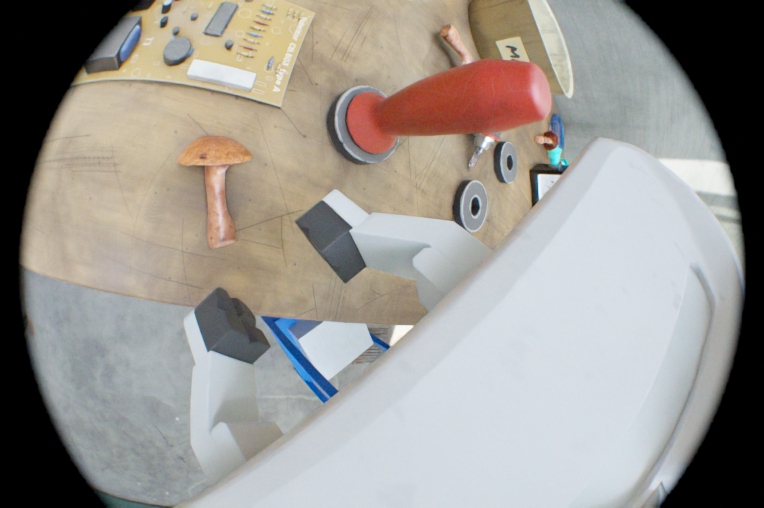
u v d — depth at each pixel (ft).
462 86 0.296
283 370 3.700
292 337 3.157
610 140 0.166
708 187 0.935
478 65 0.277
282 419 3.838
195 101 0.326
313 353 3.016
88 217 0.245
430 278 0.168
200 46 0.276
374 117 0.461
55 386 1.162
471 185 0.824
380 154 0.565
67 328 1.478
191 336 0.188
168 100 0.292
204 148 0.297
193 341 0.185
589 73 1.023
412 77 0.615
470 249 0.172
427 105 0.354
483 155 0.911
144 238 0.330
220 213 0.366
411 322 0.831
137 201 0.308
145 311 2.283
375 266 0.246
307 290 0.568
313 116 0.481
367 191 0.613
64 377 1.351
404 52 0.576
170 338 2.534
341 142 0.499
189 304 0.407
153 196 0.326
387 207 0.664
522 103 0.264
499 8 0.582
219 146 0.313
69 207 0.209
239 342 0.199
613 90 1.020
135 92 0.240
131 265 0.321
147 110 0.272
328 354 3.166
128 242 0.311
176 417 2.634
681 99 0.554
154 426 2.389
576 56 0.953
